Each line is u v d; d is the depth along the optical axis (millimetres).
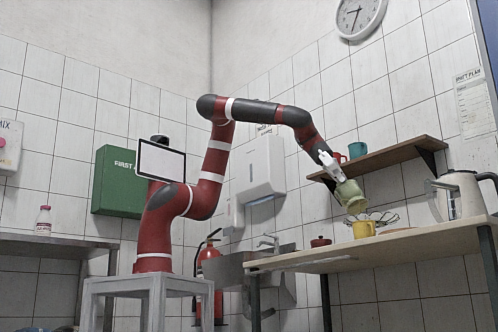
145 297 2014
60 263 2383
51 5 2744
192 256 2894
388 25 2275
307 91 2610
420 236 1407
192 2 3499
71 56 2736
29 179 2397
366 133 2241
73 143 2599
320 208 2364
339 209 2271
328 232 2294
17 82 2493
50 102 2579
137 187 2629
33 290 2269
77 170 2571
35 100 2528
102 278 1731
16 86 2483
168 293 2004
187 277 1794
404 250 1638
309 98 2587
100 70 2835
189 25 3415
